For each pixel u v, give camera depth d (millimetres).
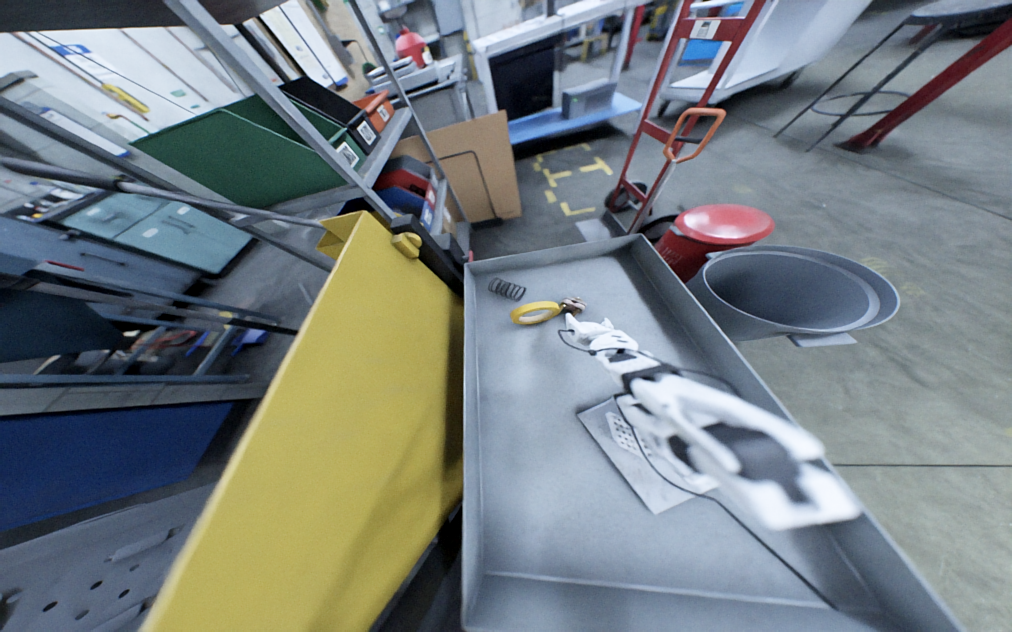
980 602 466
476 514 299
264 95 329
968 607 466
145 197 1746
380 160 585
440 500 374
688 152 1649
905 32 1968
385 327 334
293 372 198
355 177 463
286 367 194
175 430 949
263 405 174
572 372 398
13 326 806
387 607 624
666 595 238
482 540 298
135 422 863
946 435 605
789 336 534
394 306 367
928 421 627
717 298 575
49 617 355
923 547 517
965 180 1025
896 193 1066
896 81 1581
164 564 460
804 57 1628
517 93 2323
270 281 1934
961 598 473
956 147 1141
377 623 583
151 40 2370
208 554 132
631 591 245
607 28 4964
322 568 187
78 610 374
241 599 141
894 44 1889
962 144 1144
